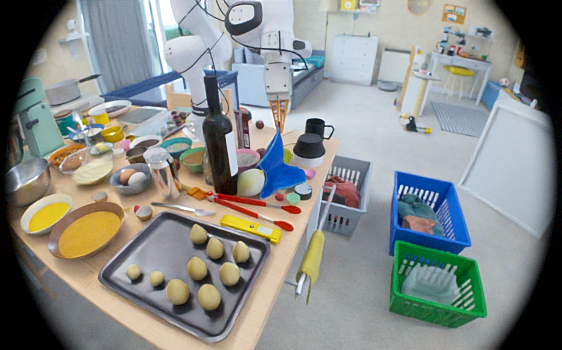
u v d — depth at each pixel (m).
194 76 0.819
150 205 0.661
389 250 1.417
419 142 2.635
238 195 0.676
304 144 0.791
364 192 1.574
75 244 0.505
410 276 1.187
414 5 3.806
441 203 1.622
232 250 0.540
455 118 3.286
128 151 0.781
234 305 0.437
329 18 4.460
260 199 0.686
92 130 1.038
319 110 3.413
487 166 1.715
